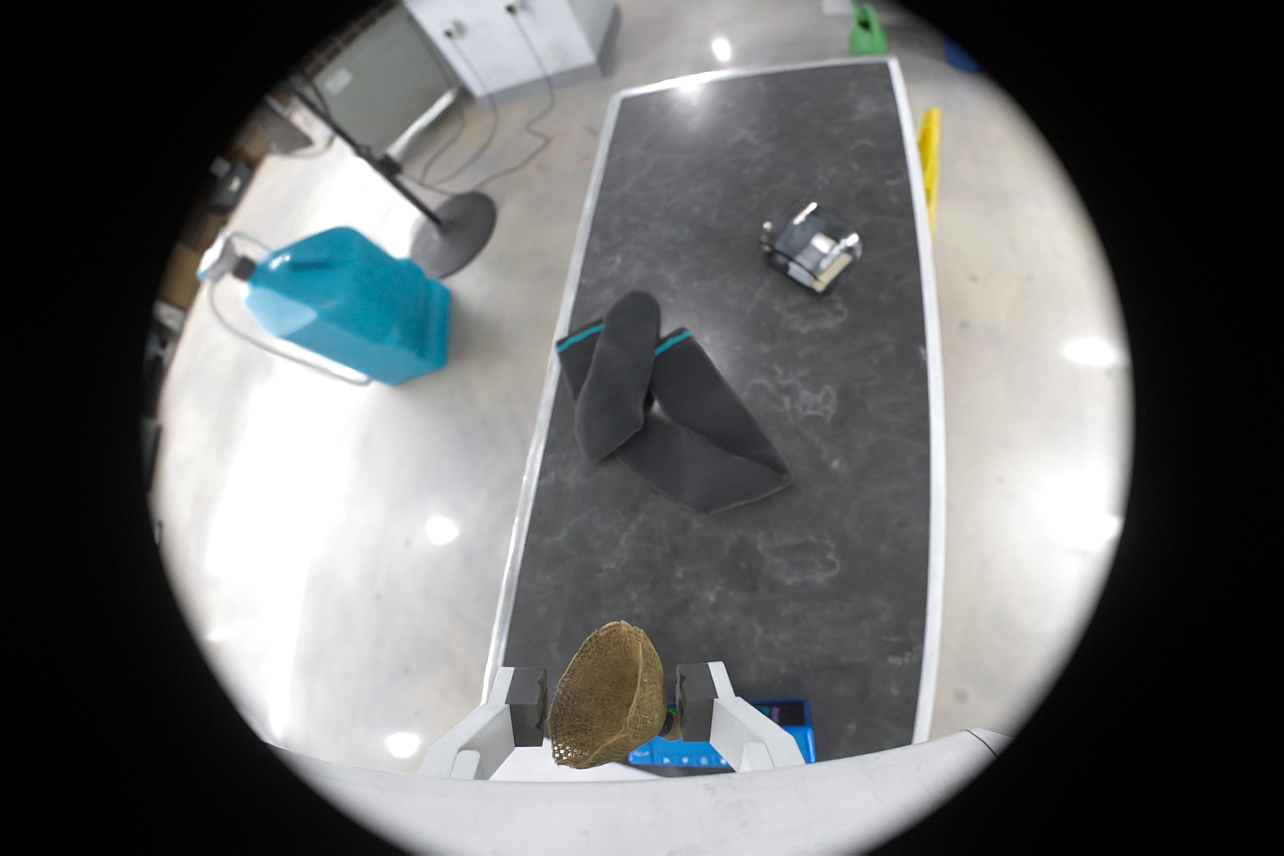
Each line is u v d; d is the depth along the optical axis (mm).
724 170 504
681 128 548
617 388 433
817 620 343
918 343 378
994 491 1046
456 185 2170
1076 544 934
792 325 422
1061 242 1137
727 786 82
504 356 1710
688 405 425
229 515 2079
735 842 69
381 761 1384
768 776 84
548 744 382
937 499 339
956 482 1085
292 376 2191
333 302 1347
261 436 2149
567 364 486
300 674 1617
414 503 1651
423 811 72
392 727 1409
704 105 548
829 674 328
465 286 1905
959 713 924
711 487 378
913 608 322
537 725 117
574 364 483
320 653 1609
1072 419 1017
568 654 401
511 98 2214
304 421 2041
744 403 416
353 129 2109
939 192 1318
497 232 1942
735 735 110
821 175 460
